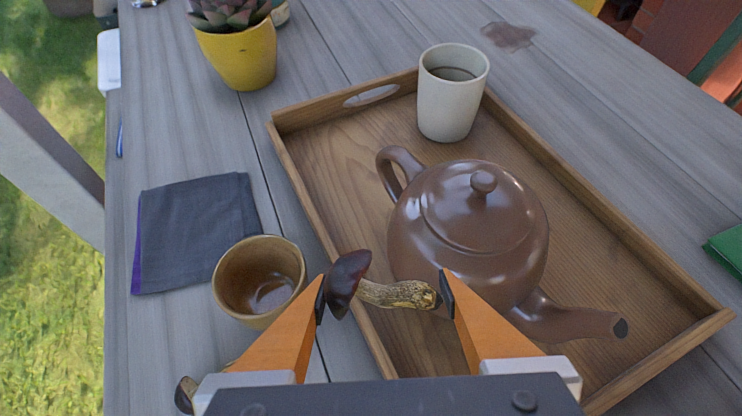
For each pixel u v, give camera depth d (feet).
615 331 0.769
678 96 1.845
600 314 0.798
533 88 1.879
